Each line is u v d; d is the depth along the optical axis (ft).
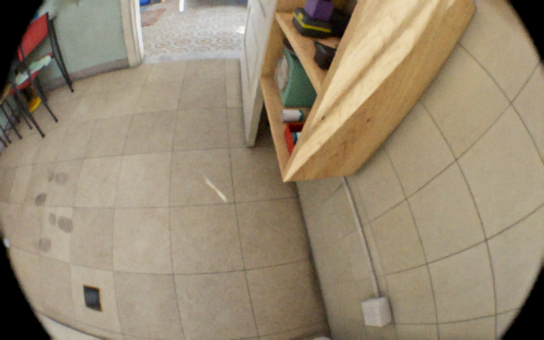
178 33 5.594
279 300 2.449
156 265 2.331
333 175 1.821
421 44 0.744
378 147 1.552
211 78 4.494
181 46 5.129
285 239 2.947
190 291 2.269
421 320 0.946
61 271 1.645
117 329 1.585
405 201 1.301
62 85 3.557
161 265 2.352
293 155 1.473
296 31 1.428
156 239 2.524
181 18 6.384
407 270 1.212
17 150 2.134
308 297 2.531
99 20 2.776
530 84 0.317
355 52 0.789
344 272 2.064
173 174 3.108
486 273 0.571
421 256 1.104
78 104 3.360
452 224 0.890
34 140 2.497
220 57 5.043
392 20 0.641
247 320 2.215
